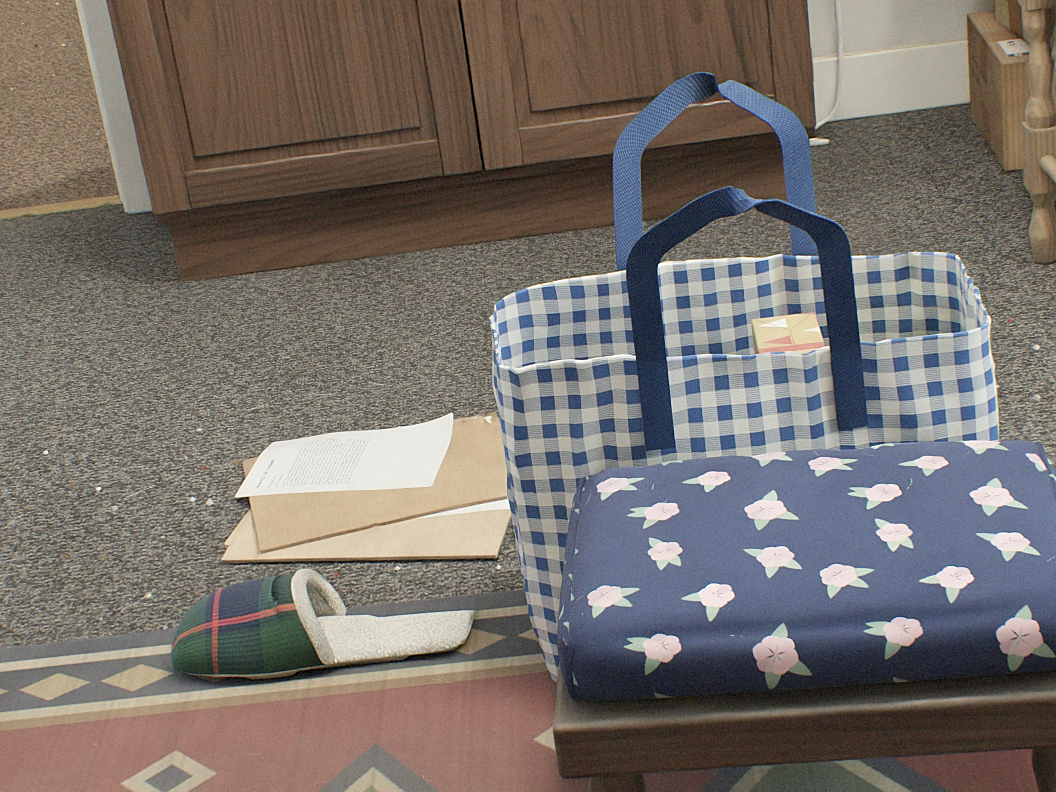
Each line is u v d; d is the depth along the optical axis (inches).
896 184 109.81
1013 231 102.09
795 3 103.28
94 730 72.00
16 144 136.40
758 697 56.59
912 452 62.10
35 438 94.74
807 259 71.47
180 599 79.84
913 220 105.00
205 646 73.30
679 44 104.04
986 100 112.06
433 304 103.04
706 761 56.65
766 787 64.35
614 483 62.88
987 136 113.43
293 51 103.46
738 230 106.77
